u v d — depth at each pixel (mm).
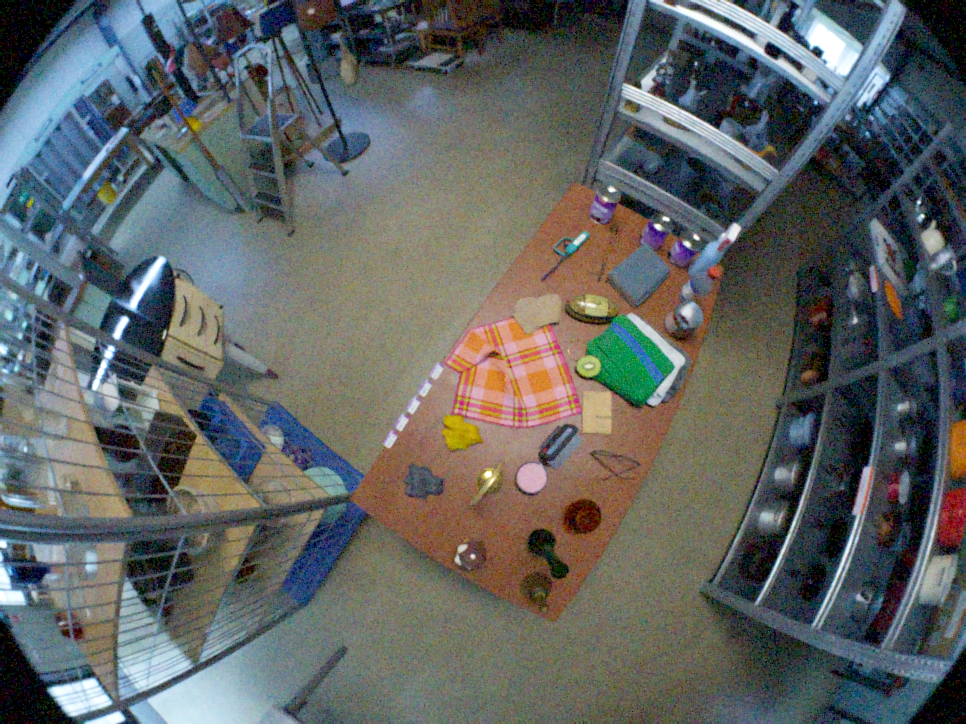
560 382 837
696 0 361
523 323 877
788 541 999
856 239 2173
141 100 2471
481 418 812
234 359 1355
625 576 1415
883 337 869
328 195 2106
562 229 976
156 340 815
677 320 813
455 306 1832
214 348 1115
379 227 2000
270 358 1747
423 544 725
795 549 962
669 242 972
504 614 1369
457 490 764
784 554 971
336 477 1348
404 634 1324
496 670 1264
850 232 1302
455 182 2109
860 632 465
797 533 985
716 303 1854
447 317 1813
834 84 297
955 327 377
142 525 262
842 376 1122
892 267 970
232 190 1819
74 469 261
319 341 1776
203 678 1034
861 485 735
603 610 1362
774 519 1217
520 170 2145
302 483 992
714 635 1257
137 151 2098
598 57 2856
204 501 559
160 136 1410
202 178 1606
